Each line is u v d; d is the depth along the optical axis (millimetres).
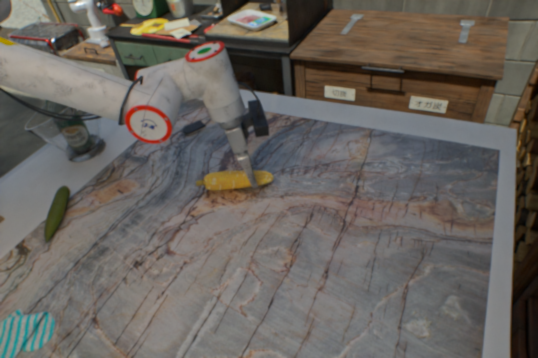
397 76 1535
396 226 747
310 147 978
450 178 826
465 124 962
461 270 656
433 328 588
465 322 588
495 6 1673
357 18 1876
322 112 1097
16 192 1005
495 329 574
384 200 803
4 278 784
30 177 1049
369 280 666
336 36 1754
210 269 730
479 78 1382
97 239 833
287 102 1167
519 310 1024
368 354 573
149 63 2233
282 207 828
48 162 1093
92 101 593
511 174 811
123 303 700
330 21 1902
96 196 945
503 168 828
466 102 1469
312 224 779
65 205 906
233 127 752
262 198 858
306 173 903
